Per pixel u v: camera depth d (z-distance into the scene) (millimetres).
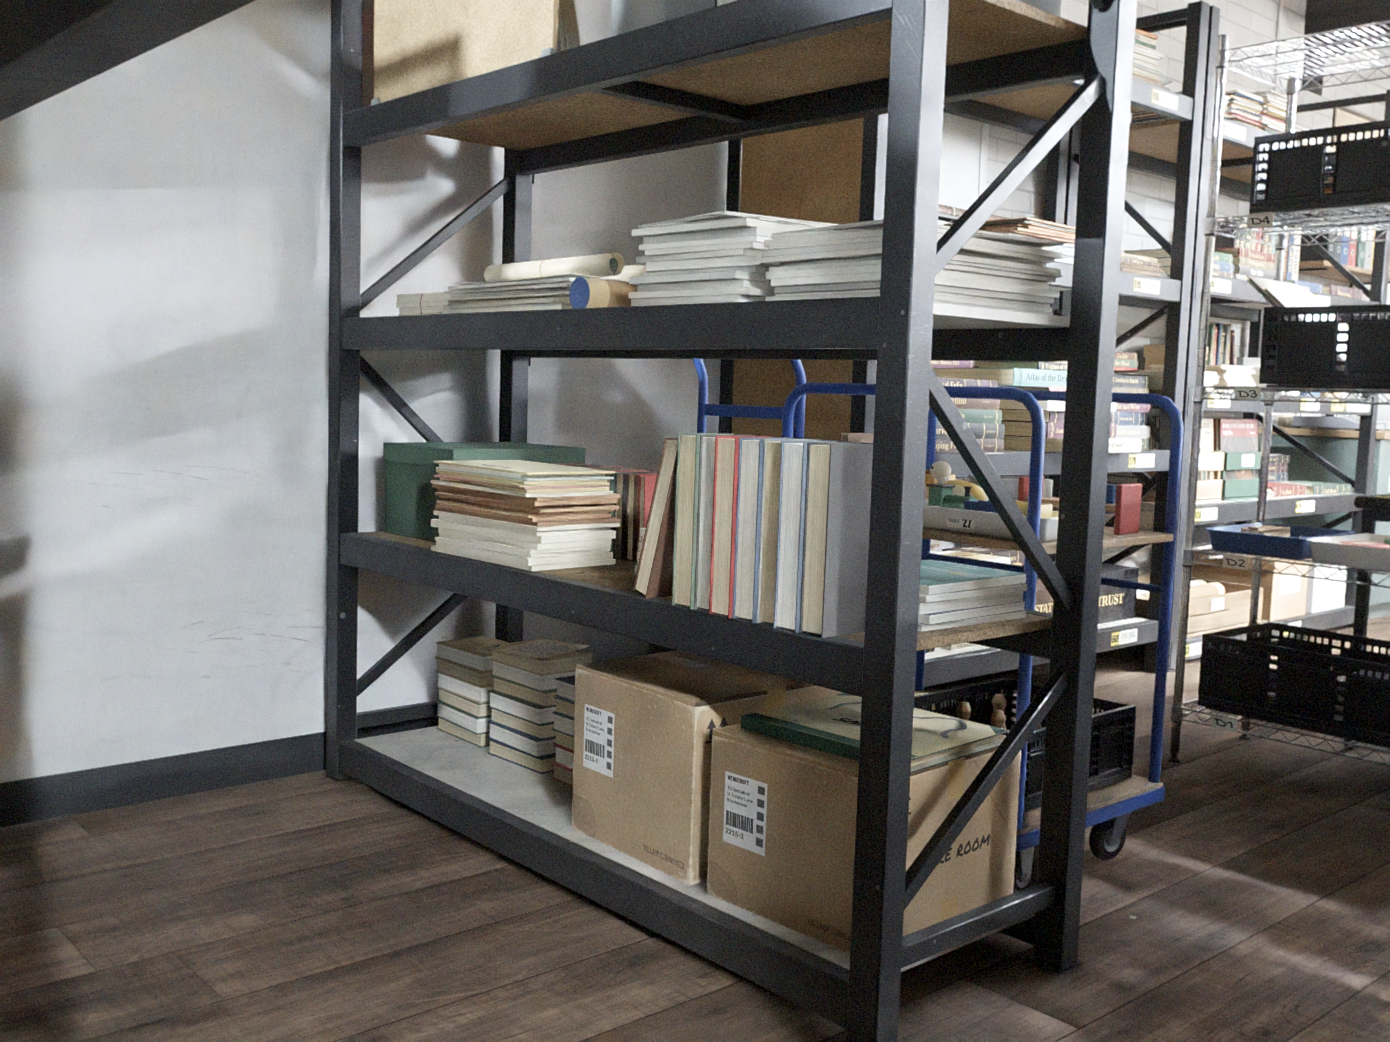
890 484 1912
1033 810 2677
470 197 3497
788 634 2084
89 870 2640
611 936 2404
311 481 3273
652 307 2302
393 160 3340
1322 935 2513
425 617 3524
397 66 3017
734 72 2526
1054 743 2297
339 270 3156
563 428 3767
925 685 3972
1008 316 2132
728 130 2863
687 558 2275
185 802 3076
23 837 2814
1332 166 3352
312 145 3194
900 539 1906
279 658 3260
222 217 3066
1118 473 5196
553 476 2706
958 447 2031
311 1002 2113
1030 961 2354
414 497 3149
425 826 2964
